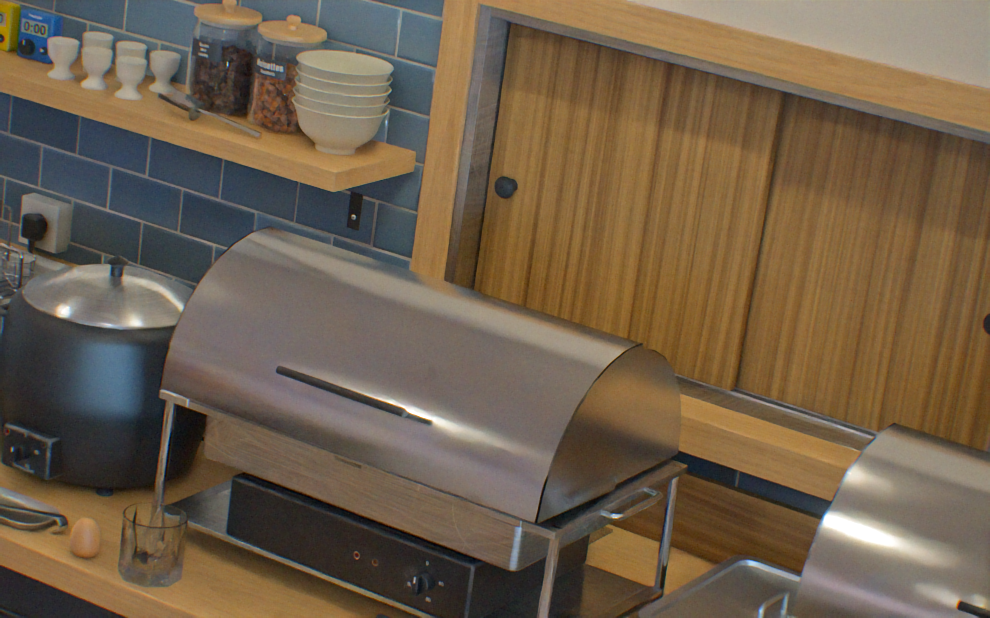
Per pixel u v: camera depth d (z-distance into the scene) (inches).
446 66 156.76
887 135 146.62
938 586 119.51
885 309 148.74
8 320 150.13
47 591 143.42
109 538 144.78
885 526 121.56
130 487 150.33
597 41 151.50
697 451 149.57
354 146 156.14
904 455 124.27
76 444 148.11
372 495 136.86
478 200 159.89
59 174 175.01
